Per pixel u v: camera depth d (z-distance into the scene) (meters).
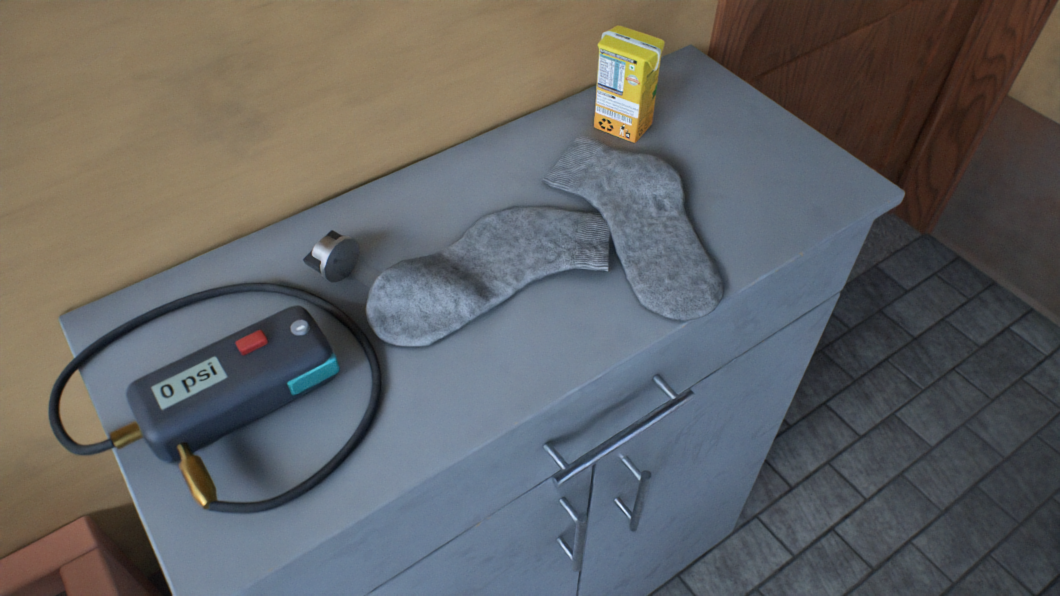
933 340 1.826
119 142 0.652
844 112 1.619
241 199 0.757
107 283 0.730
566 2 0.837
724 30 1.002
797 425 1.684
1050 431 1.677
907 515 1.556
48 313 0.714
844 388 1.747
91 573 0.858
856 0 1.370
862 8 1.398
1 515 0.834
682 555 1.334
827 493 1.585
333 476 0.613
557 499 0.835
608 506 0.946
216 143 0.704
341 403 0.654
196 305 0.719
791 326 0.917
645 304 0.716
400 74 0.772
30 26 0.561
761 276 0.745
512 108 0.890
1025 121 1.710
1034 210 1.781
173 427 0.592
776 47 1.320
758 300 0.807
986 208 1.877
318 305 0.714
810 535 1.530
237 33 0.651
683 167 0.841
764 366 0.952
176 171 0.698
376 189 0.817
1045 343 1.822
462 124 0.862
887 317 1.870
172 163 0.691
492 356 0.685
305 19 0.678
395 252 0.761
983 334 1.839
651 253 0.752
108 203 0.680
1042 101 1.665
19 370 0.735
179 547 0.576
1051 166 1.706
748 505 1.569
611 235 0.766
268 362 0.625
